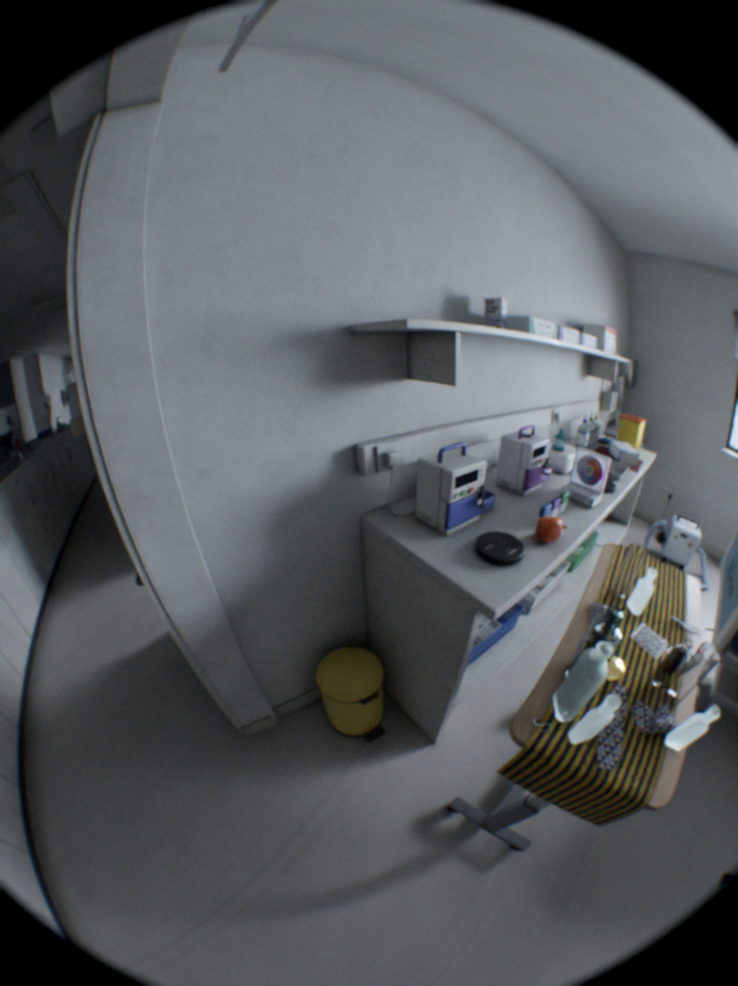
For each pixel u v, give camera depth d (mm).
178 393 633
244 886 536
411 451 1019
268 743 1141
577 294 1342
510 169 780
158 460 637
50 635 1498
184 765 984
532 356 1281
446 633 837
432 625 886
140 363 533
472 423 1134
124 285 438
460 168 696
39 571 1769
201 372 644
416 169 640
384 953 290
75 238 313
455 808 796
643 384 2109
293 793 940
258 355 701
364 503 1062
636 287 1748
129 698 1240
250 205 511
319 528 1001
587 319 1489
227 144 381
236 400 717
